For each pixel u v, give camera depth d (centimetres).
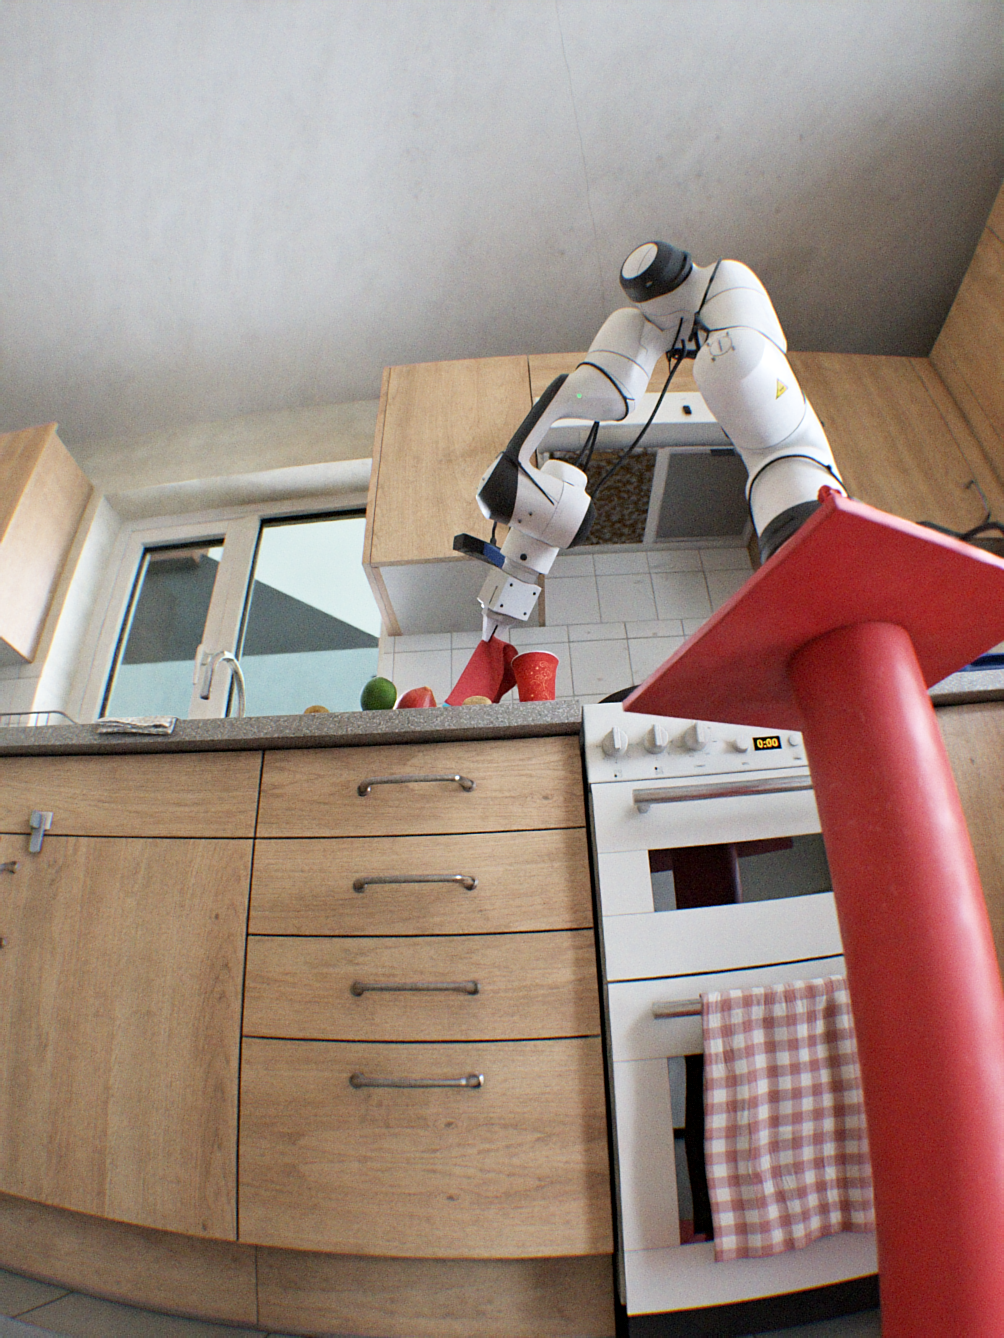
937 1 111.4
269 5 117.9
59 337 191.9
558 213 173.7
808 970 82.8
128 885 95.8
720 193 167.0
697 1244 67.3
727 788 89.5
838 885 53.4
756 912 87.1
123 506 225.6
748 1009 75.6
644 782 97.0
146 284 181.2
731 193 166.8
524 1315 70.9
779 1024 74.4
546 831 97.6
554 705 102.8
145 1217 72.3
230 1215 73.0
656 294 93.3
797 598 54.7
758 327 78.5
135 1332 62.1
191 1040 84.7
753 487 73.0
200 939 91.7
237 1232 72.3
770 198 167.3
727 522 181.6
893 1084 42.9
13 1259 71.8
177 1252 74.8
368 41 129.0
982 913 46.5
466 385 183.2
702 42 130.1
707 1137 68.9
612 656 176.4
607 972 84.8
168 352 204.4
